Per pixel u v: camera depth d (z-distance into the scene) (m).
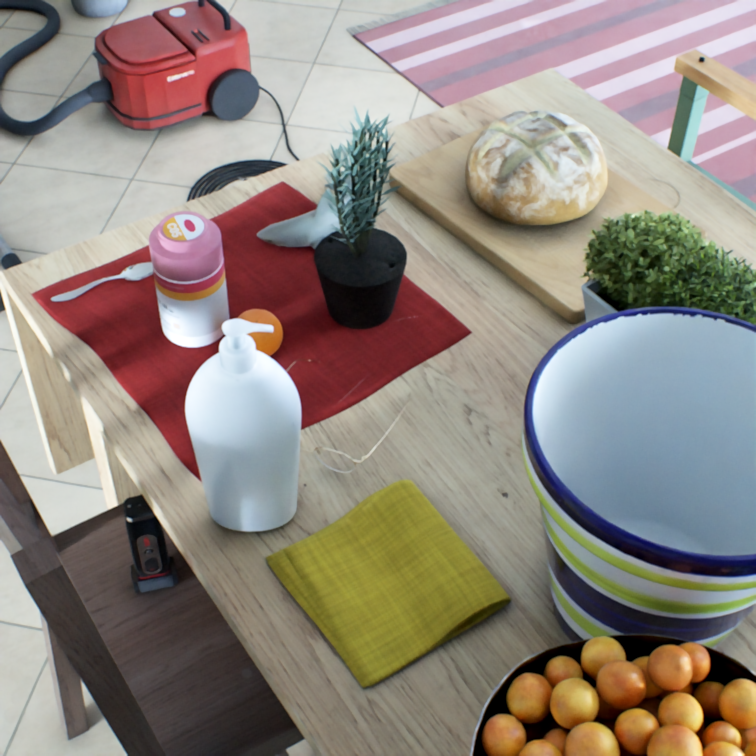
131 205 2.763
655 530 1.174
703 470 1.117
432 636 1.093
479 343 1.381
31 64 3.191
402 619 1.104
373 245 1.369
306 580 1.137
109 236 1.508
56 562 0.952
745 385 1.049
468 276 1.464
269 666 1.079
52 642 1.636
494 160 1.467
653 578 0.881
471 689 1.066
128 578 1.494
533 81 1.782
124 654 1.417
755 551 1.074
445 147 1.619
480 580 1.127
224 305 1.355
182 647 1.425
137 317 1.402
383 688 1.065
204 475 1.131
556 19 3.396
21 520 0.983
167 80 2.845
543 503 0.930
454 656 1.090
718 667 0.907
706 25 3.389
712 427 1.089
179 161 2.888
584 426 1.081
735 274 1.163
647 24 3.386
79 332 1.382
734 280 1.176
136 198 2.782
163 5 3.426
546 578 1.152
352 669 1.075
